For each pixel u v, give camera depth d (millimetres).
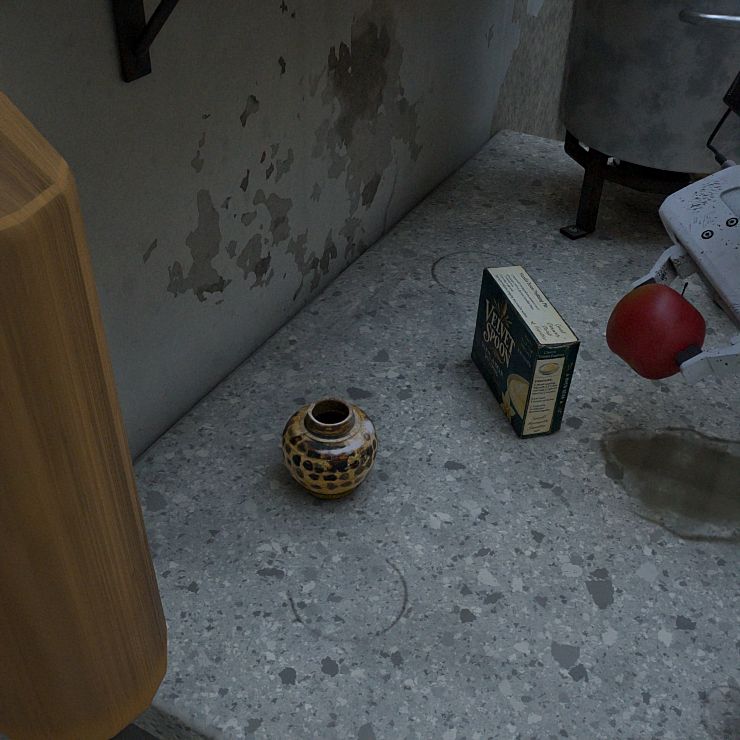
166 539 565
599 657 498
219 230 644
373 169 849
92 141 499
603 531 577
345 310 789
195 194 604
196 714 465
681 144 800
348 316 781
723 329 774
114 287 557
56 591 101
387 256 869
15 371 83
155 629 123
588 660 496
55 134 472
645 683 484
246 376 707
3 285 78
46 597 101
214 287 661
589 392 698
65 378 89
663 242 904
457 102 994
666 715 468
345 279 832
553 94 1349
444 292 816
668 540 571
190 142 581
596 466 628
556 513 590
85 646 109
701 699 476
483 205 965
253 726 460
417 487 608
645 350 553
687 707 472
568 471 623
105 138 508
